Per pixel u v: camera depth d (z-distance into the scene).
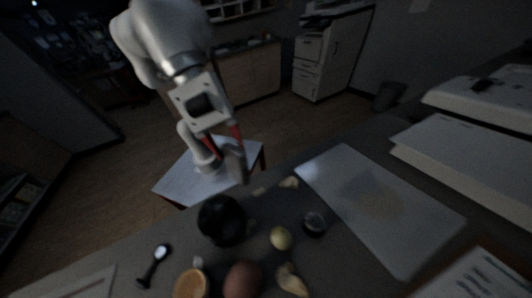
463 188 0.330
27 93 1.676
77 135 2.132
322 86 2.058
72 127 2.048
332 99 2.310
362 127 0.540
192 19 0.219
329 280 0.273
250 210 0.390
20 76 1.579
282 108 2.367
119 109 3.568
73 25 7.278
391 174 0.393
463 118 0.423
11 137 1.645
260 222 0.365
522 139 0.351
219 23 2.005
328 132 1.800
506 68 0.648
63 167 2.026
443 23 1.313
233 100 2.375
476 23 1.174
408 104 0.589
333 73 1.989
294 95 2.607
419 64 1.548
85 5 7.249
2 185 1.529
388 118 0.551
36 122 1.861
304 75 2.166
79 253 1.257
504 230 0.281
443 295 0.236
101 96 3.376
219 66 1.966
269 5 1.986
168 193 0.639
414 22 1.462
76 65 3.072
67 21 7.132
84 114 2.013
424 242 0.286
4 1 5.559
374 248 0.292
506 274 0.241
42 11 6.859
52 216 1.588
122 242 0.387
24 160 1.665
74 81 3.042
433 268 0.262
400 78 1.734
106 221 1.434
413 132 0.418
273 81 2.465
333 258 0.294
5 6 6.075
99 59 3.300
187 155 0.798
